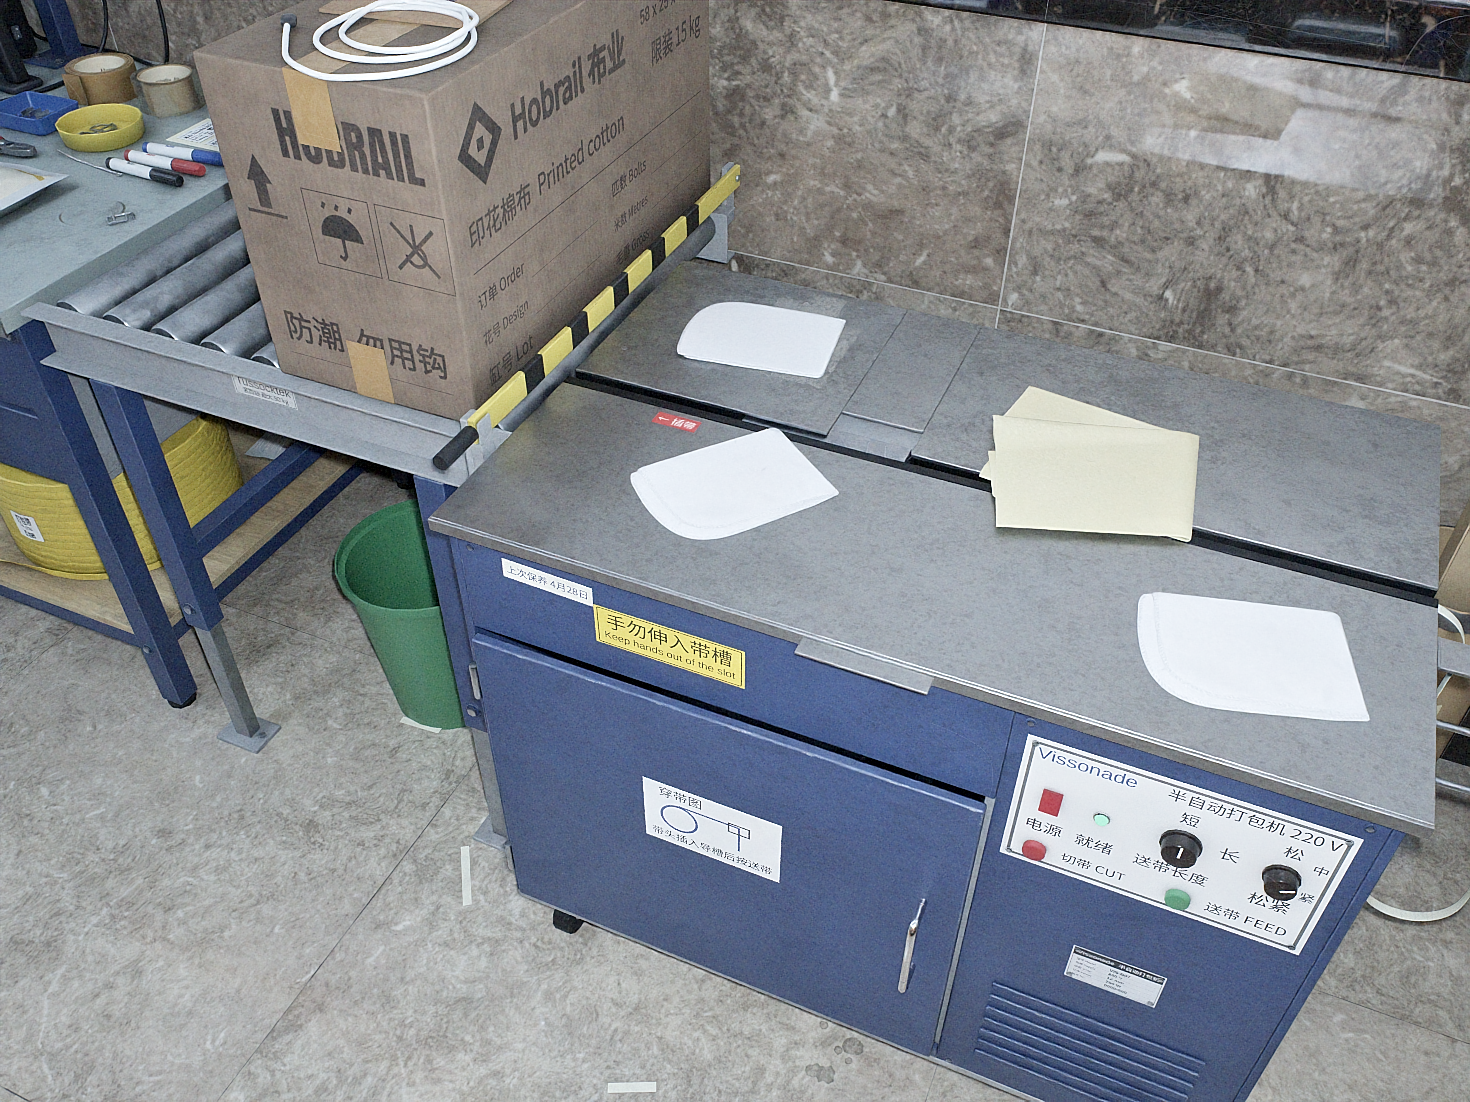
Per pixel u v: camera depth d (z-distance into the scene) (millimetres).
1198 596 1119
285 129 1163
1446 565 1539
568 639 1245
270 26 1204
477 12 1227
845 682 1116
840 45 1639
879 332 1459
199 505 2022
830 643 1072
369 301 1258
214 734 1964
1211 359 1697
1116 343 1739
